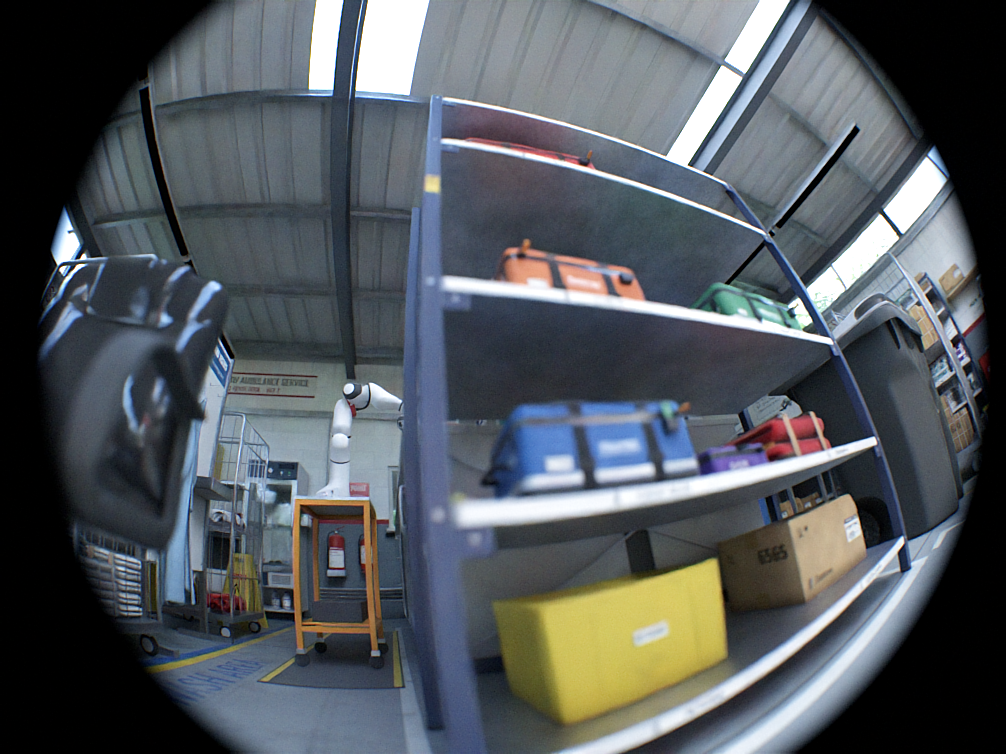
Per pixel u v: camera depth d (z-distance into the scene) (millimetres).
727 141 2524
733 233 1408
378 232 3491
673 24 1967
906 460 1080
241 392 4329
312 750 467
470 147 1008
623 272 948
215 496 1686
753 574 865
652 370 1082
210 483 1580
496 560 1033
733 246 1477
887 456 1184
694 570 628
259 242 3212
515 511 512
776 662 464
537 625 526
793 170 3132
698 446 1475
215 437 1962
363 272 3866
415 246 1493
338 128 2147
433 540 459
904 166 2591
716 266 1585
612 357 984
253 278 3587
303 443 4306
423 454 517
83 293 473
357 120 2467
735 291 1100
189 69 1551
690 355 1035
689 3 1779
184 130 1995
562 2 1834
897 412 1153
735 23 1848
